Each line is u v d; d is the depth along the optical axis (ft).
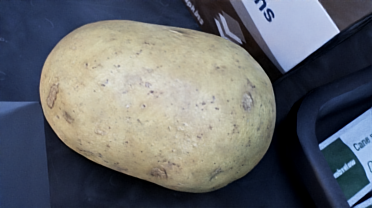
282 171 1.036
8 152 0.303
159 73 0.758
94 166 0.916
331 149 1.064
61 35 0.970
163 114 0.753
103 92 0.755
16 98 0.908
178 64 0.767
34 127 0.352
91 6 1.008
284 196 1.020
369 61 1.196
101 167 0.919
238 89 0.775
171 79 0.757
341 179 1.044
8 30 0.940
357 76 0.997
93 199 0.898
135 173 0.816
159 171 0.794
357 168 1.063
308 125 0.927
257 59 0.985
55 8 0.982
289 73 1.019
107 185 0.913
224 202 0.975
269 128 0.818
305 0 0.838
